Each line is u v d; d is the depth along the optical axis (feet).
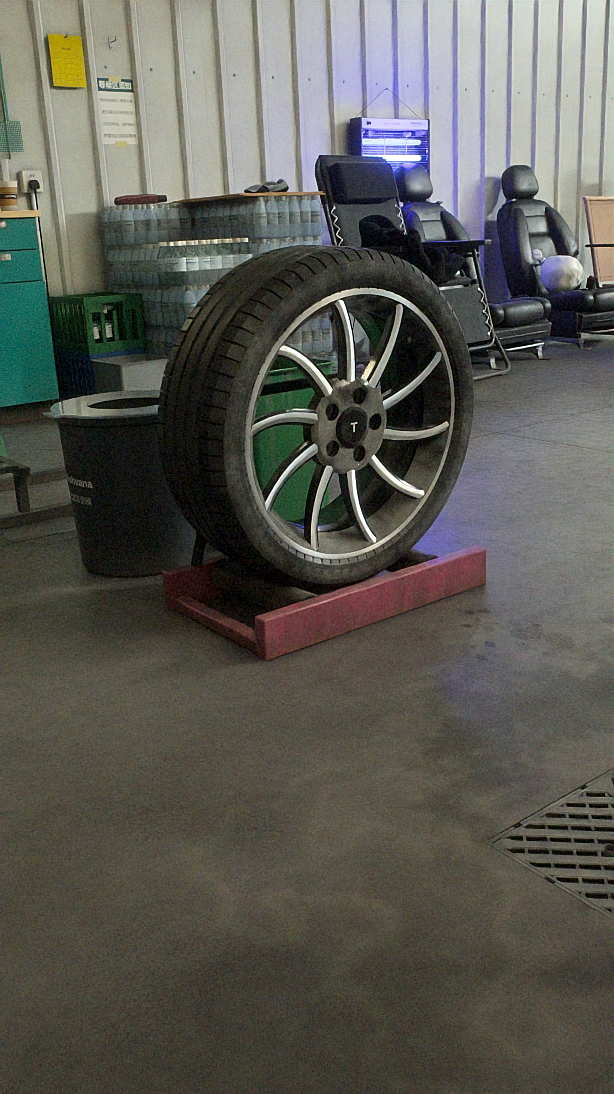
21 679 5.293
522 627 5.644
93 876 3.617
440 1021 2.879
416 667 5.200
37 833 3.899
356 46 16.426
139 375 12.891
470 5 17.729
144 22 14.123
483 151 18.641
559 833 3.734
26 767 4.397
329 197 14.562
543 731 4.484
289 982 3.058
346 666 5.254
